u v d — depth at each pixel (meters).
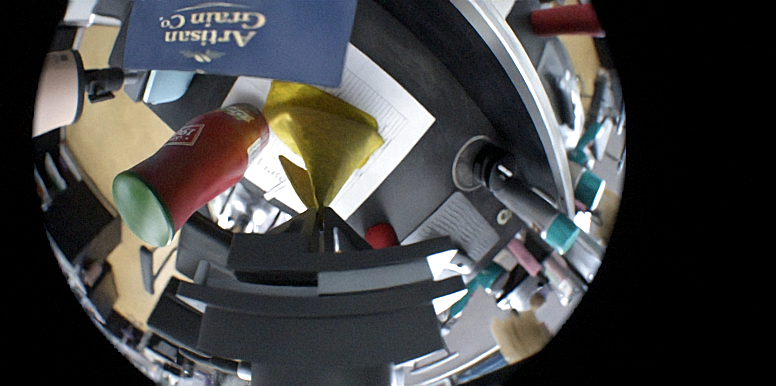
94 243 0.909
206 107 0.276
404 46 0.259
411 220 0.341
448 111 0.287
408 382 1.134
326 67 0.069
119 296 2.065
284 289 0.065
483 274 0.416
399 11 0.226
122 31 0.225
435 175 0.317
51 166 0.805
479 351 0.931
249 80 0.268
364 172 0.310
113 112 1.072
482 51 0.167
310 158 0.153
